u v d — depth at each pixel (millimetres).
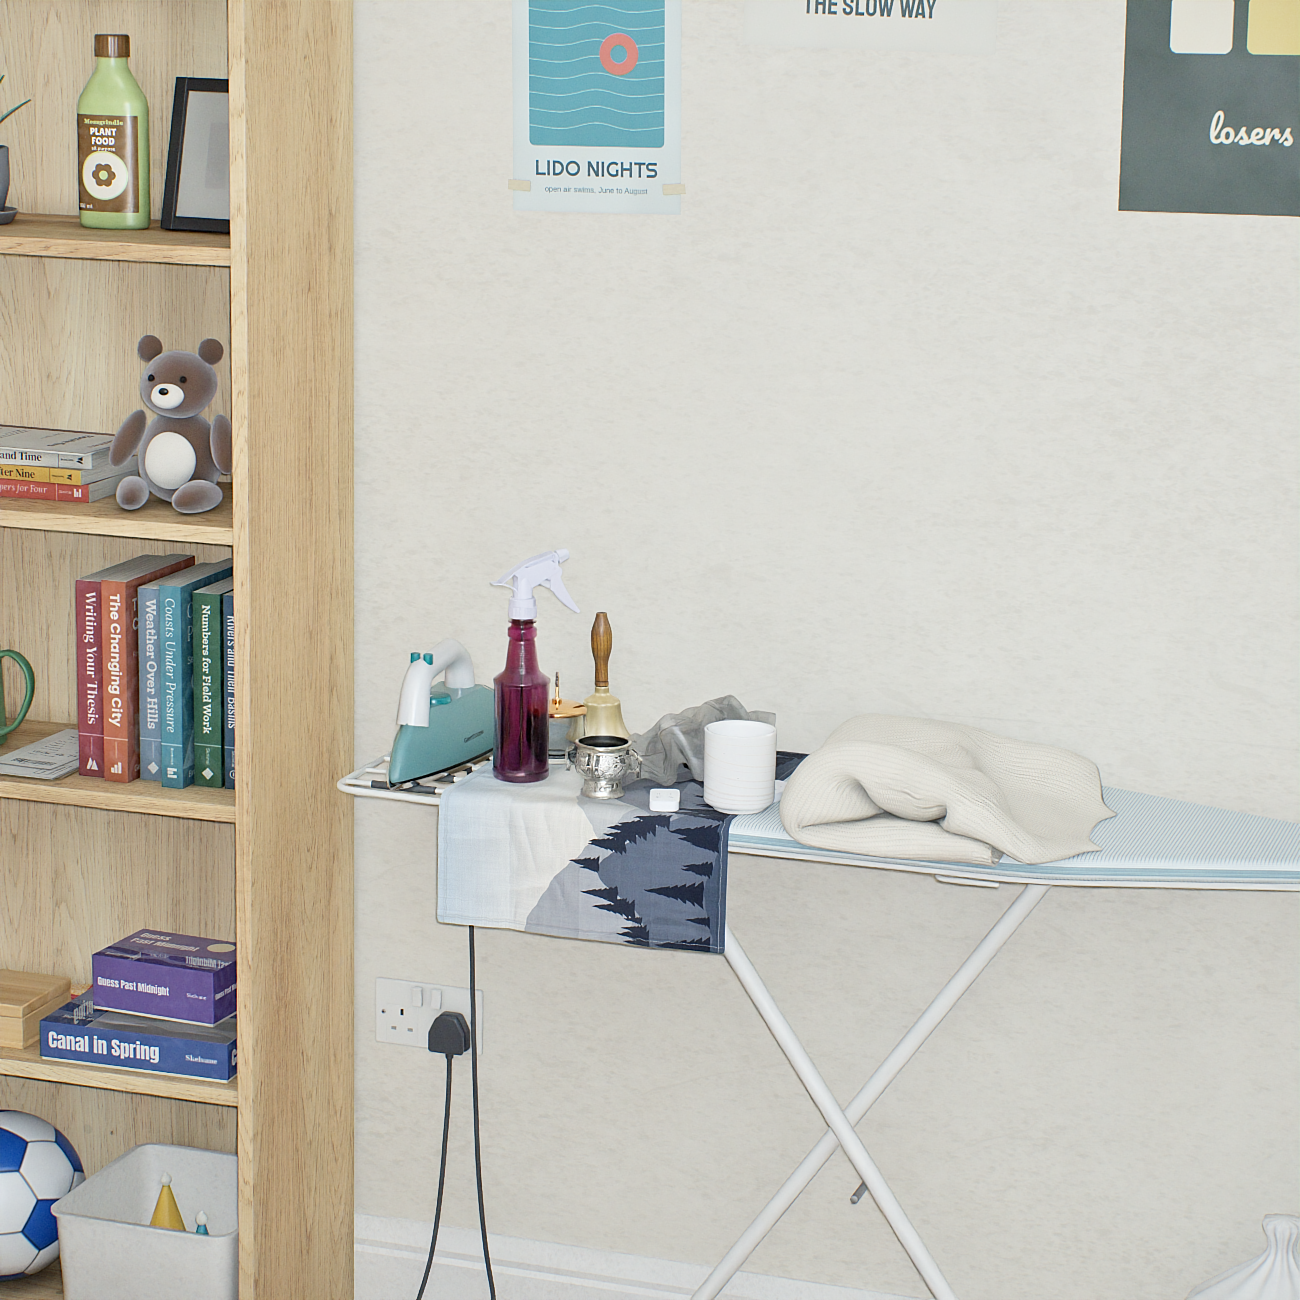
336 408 3978
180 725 3910
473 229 3956
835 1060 4016
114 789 3920
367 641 4109
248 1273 3967
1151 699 3800
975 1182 3988
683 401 3913
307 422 3902
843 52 3768
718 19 3808
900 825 3498
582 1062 4127
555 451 3978
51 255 3789
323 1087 4119
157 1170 4293
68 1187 4196
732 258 3859
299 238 3837
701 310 3884
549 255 3931
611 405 3943
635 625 3989
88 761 3973
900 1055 3786
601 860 3647
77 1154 4257
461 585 4053
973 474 3816
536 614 3728
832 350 3841
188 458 3883
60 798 3927
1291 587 3723
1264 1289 3633
